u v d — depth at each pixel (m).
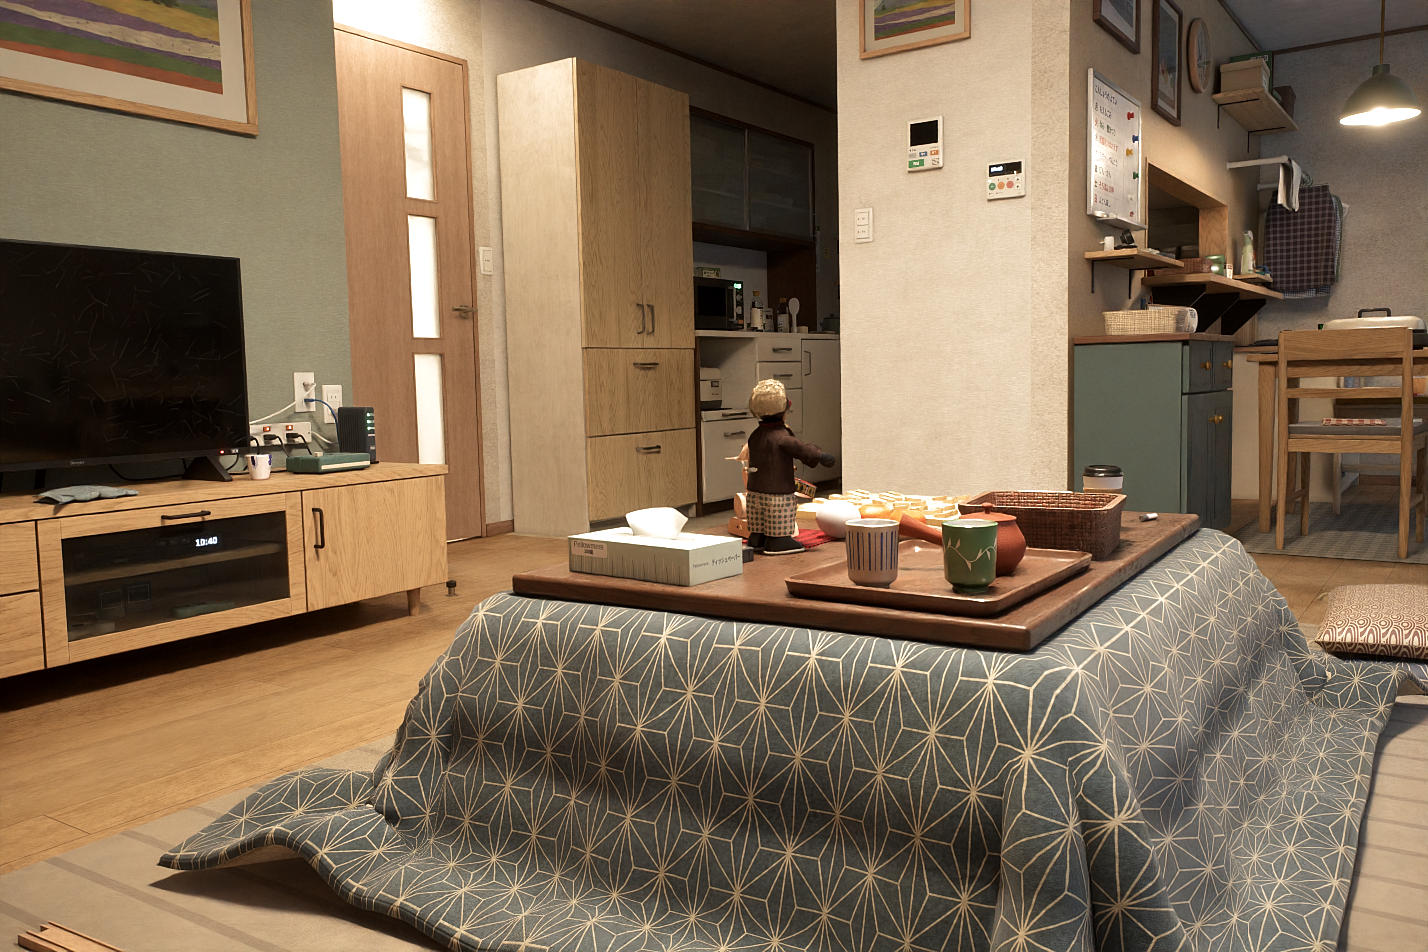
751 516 1.756
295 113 3.414
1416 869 1.518
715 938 1.257
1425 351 4.122
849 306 4.043
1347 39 6.072
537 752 1.475
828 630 1.348
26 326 2.559
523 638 1.531
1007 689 1.166
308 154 3.454
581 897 1.361
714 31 5.648
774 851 1.261
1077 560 1.494
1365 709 2.033
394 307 4.473
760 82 6.635
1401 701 2.258
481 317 4.868
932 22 3.773
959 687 1.197
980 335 3.773
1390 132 6.001
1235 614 1.830
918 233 3.871
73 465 2.651
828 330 6.912
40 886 1.561
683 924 1.288
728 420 5.572
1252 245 6.247
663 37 5.729
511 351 4.963
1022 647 1.216
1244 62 5.219
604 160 4.792
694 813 1.321
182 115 3.099
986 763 1.146
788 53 6.066
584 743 1.434
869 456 4.044
